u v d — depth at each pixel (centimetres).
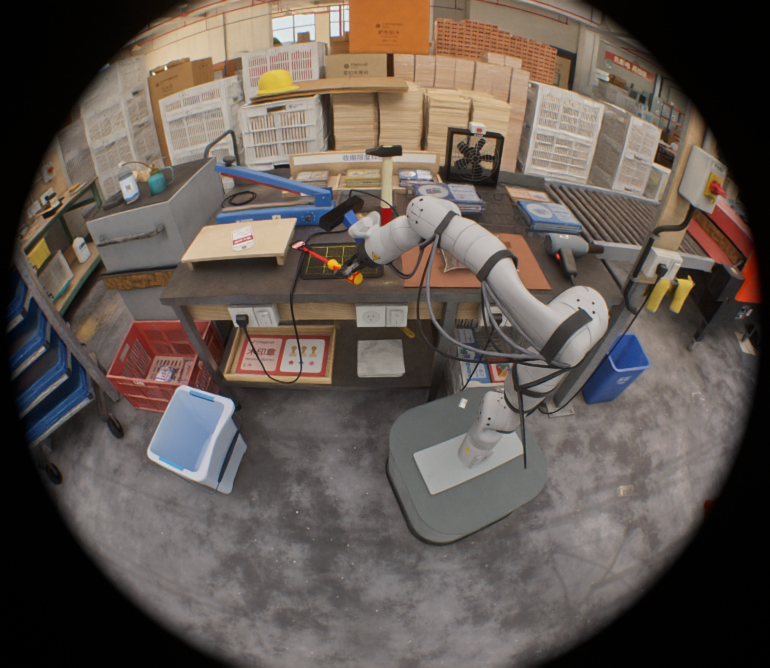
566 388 135.2
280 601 86.3
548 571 92.0
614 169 256.6
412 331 146.0
